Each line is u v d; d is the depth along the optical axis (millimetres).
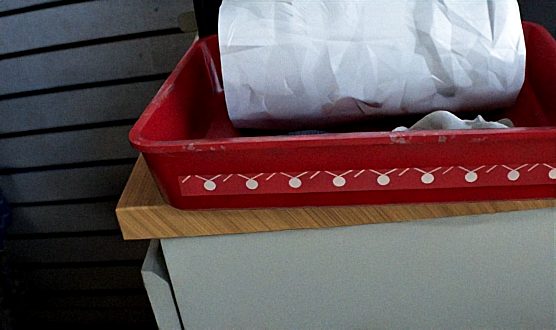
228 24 393
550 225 390
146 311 1696
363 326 436
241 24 392
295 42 386
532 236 395
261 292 422
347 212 383
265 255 406
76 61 1336
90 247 1594
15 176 1490
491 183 335
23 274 1653
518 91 403
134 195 399
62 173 1482
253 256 407
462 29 381
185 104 439
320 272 412
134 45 1316
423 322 434
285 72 388
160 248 443
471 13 382
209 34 521
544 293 420
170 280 420
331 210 383
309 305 427
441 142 324
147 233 395
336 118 420
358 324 436
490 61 383
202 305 430
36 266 1641
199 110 467
